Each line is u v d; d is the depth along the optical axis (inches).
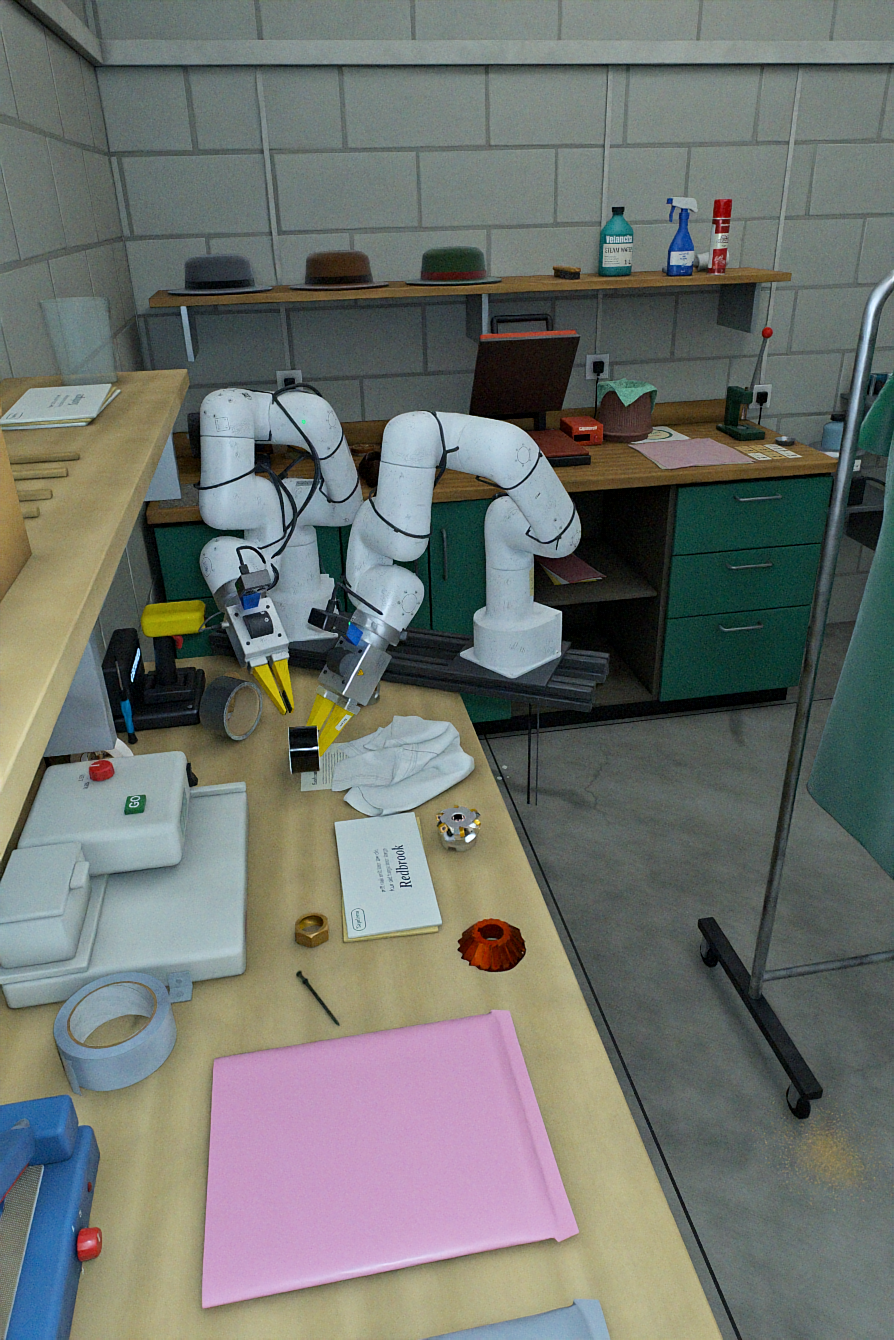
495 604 60.55
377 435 127.37
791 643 125.86
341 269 108.80
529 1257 29.26
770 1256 63.71
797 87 117.95
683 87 115.87
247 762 55.62
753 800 111.52
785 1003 83.53
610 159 118.02
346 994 39.15
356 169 113.27
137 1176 32.01
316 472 56.66
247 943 41.99
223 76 106.64
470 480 110.30
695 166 120.24
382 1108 33.50
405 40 107.30
